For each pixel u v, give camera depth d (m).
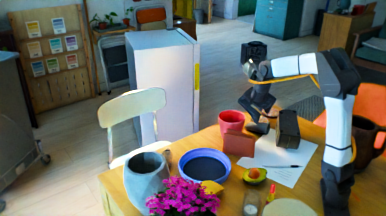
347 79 0.750
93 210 1.826
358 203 0.894
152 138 2.233
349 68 0.770
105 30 2.911
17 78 1.826
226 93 3.294
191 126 2.303
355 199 0.908
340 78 0.742
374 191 0.937
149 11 3.309
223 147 1.111
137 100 1.506
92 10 2.945
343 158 0.808
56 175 2.107
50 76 2.846
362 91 1.547
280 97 3.207
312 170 1.030
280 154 1.110
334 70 0.745
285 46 4.865
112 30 2.957
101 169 2.167
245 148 1.078
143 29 3.299
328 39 3.671
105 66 3.199
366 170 1.027
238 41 5.115
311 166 1.049
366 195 0.923
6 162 1.811
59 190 1.976
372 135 0.942
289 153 1.114
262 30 5.441
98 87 3.213
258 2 5.331
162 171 0.782
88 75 3.082
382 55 3.226
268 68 0.959
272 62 0.937
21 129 1.911
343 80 0.743
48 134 2.573
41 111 2.917
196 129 2.331
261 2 5.278
